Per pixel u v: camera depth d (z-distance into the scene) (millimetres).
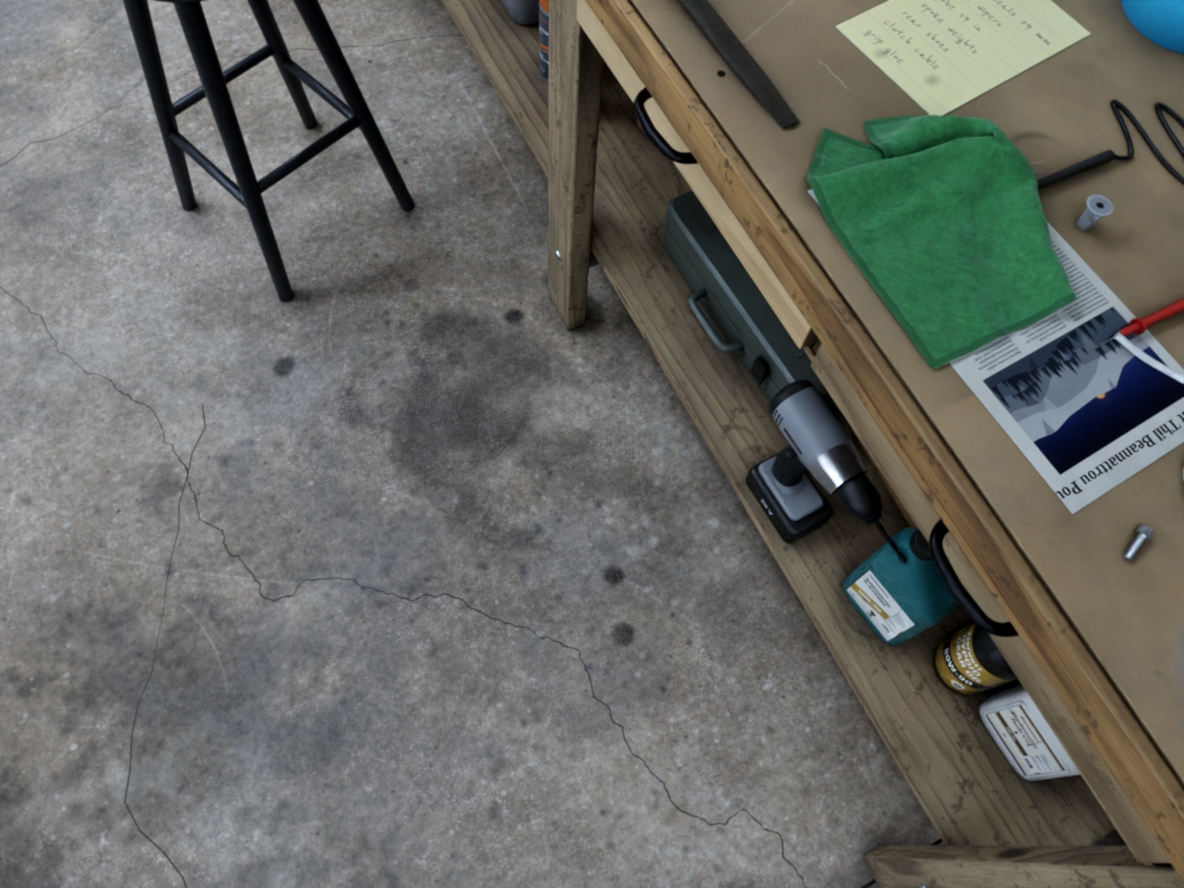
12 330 1618
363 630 1426
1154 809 535
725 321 1363
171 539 1472
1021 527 583
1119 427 617
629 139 1554
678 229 1371
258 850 1287
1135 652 552
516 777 1347
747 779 1362
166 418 1561
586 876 1295
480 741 1366
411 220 1762
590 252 1524
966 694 1178
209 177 1782
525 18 1635
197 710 1363
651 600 1470
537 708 1390
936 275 659
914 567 1049
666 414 1613
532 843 1310
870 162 677
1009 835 1115
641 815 1334
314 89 1616
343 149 1828
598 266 1738
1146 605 565
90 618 1411
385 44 1956
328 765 1340
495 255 1737
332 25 1972
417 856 1295
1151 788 529
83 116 1833
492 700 1392
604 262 1444
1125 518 590
